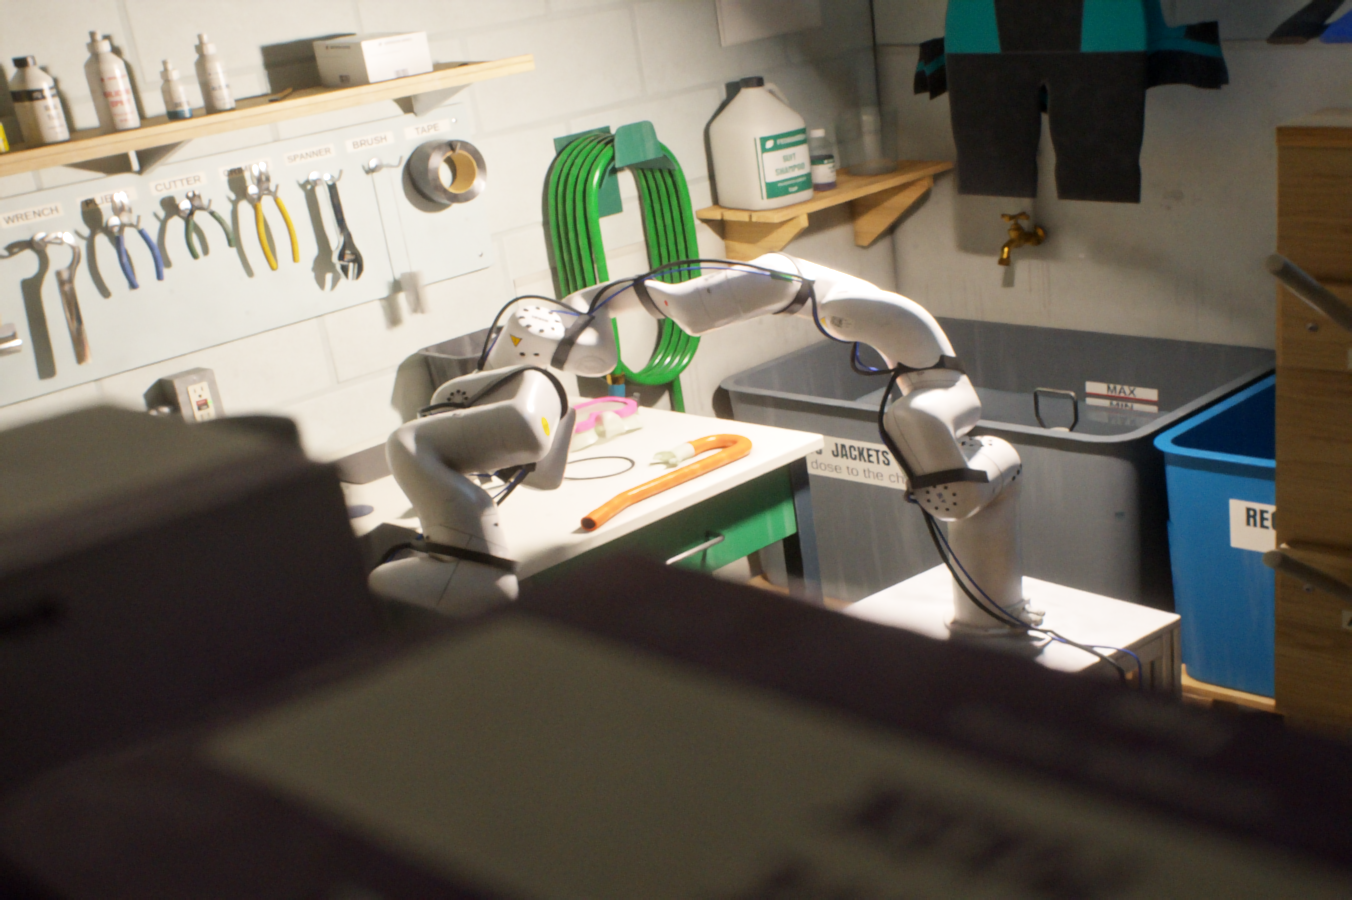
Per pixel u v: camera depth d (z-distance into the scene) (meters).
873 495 3.586
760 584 0.267
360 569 0.324
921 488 2.424
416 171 3.084
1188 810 0.195
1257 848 0.187
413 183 3.101
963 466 2.389
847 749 0.216
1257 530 3.044
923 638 0.244
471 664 0.251
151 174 2.769
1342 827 0.189
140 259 2.786
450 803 0.214
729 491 2.859
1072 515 3.285
